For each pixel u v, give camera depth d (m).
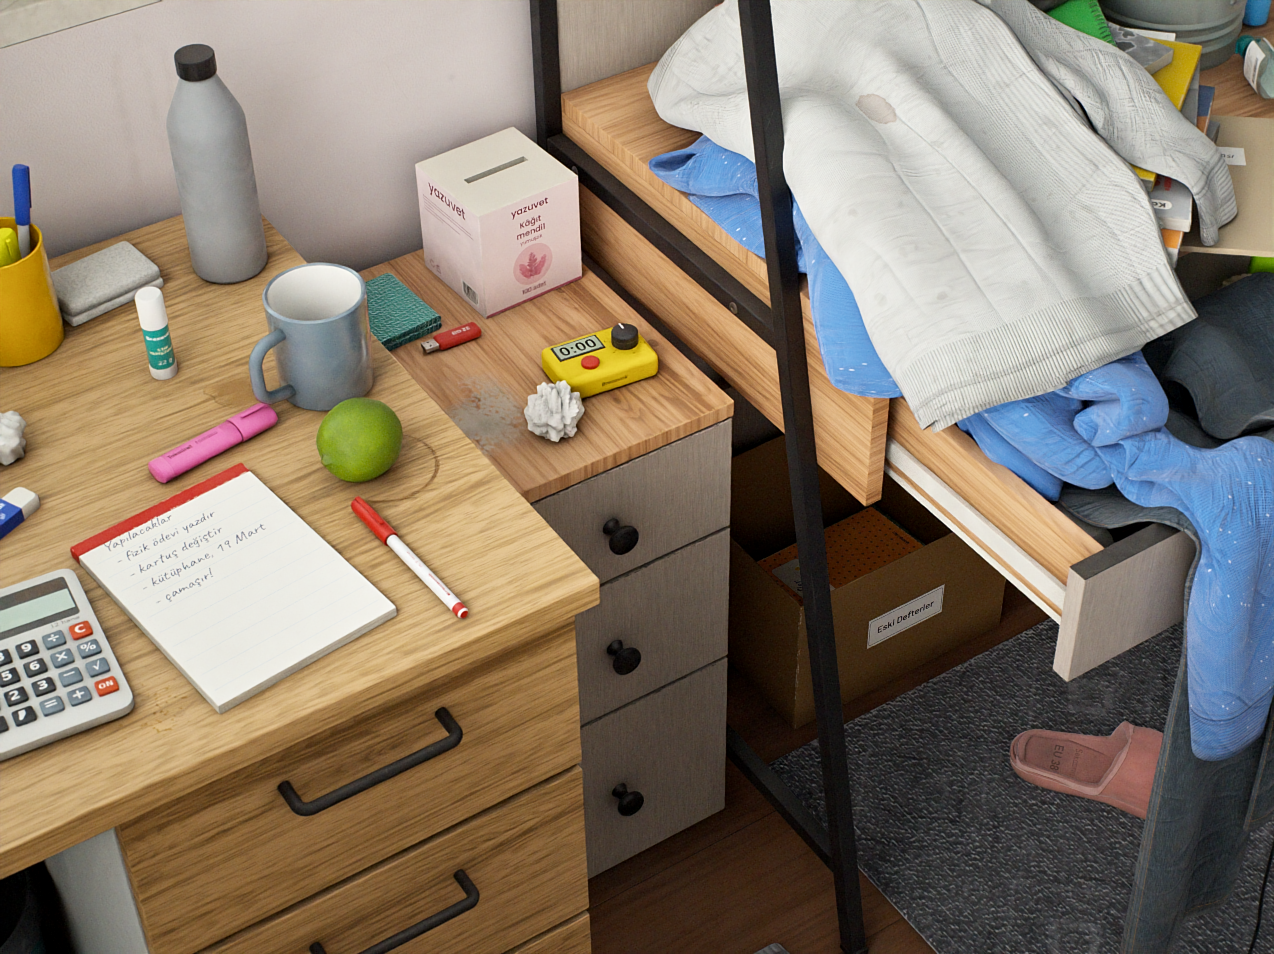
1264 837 2.274
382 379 1.708
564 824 1.711
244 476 1.605
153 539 1.552
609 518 1.881
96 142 1.825
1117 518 1.669
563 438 1.850
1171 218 1.761
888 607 2.379
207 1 1.808
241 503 1.581
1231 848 1.990
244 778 1.464
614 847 2.181
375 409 1.586
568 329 1.971
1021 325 1.648
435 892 1.664
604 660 1.993
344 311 1.696
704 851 2.280
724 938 2.193
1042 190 1.767
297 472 1.621
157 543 1.549
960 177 1.701
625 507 1.885
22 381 1.713
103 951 1.793
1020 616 2.547
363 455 1.571
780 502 2.573
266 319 1.642
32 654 1.456
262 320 1.771
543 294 2.012
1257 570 1.646
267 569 1.525
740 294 1.857
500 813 1.654
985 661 2.481
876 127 1.739
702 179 1.854
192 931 1.525
